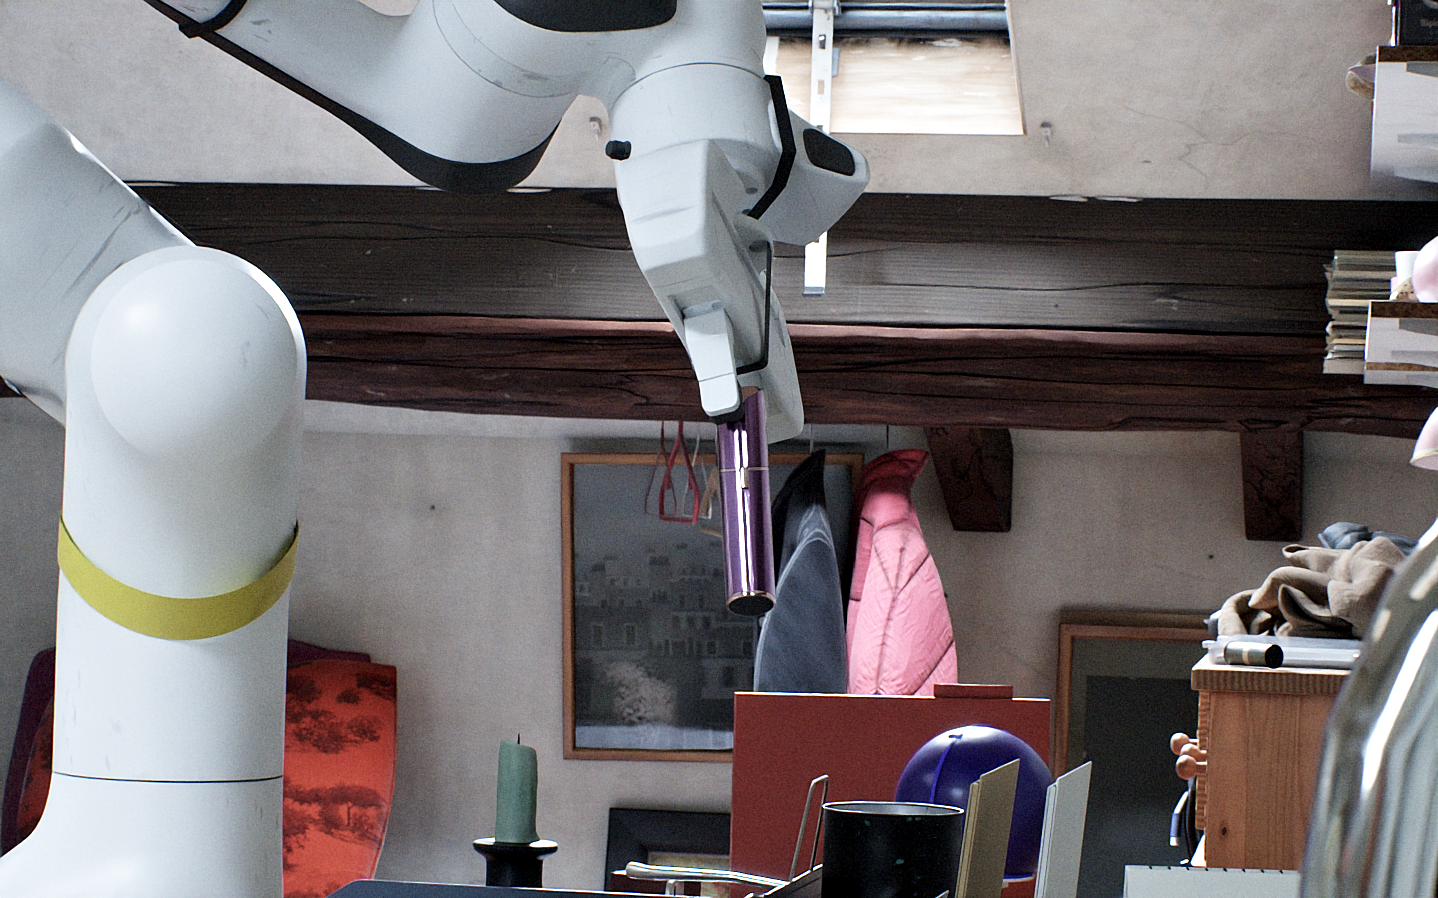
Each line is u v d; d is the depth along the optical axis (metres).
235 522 1.663
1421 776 0.615
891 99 5.244
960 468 5.753
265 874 1.707
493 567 6.298
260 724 1.702
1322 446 6.006
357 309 5.522
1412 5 3.729
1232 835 3.642
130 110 5.388
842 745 3.506
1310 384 5.426
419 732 6.317
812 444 5.821
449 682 6.309
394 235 5.514
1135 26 4.901
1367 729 0.616
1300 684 3.613
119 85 5.324
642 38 1.831
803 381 5.547
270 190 5.549
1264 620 4.230
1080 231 5.334
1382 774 0.614
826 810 2.564
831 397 5.539
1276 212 5.283
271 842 1.713
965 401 5.505
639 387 5.600
